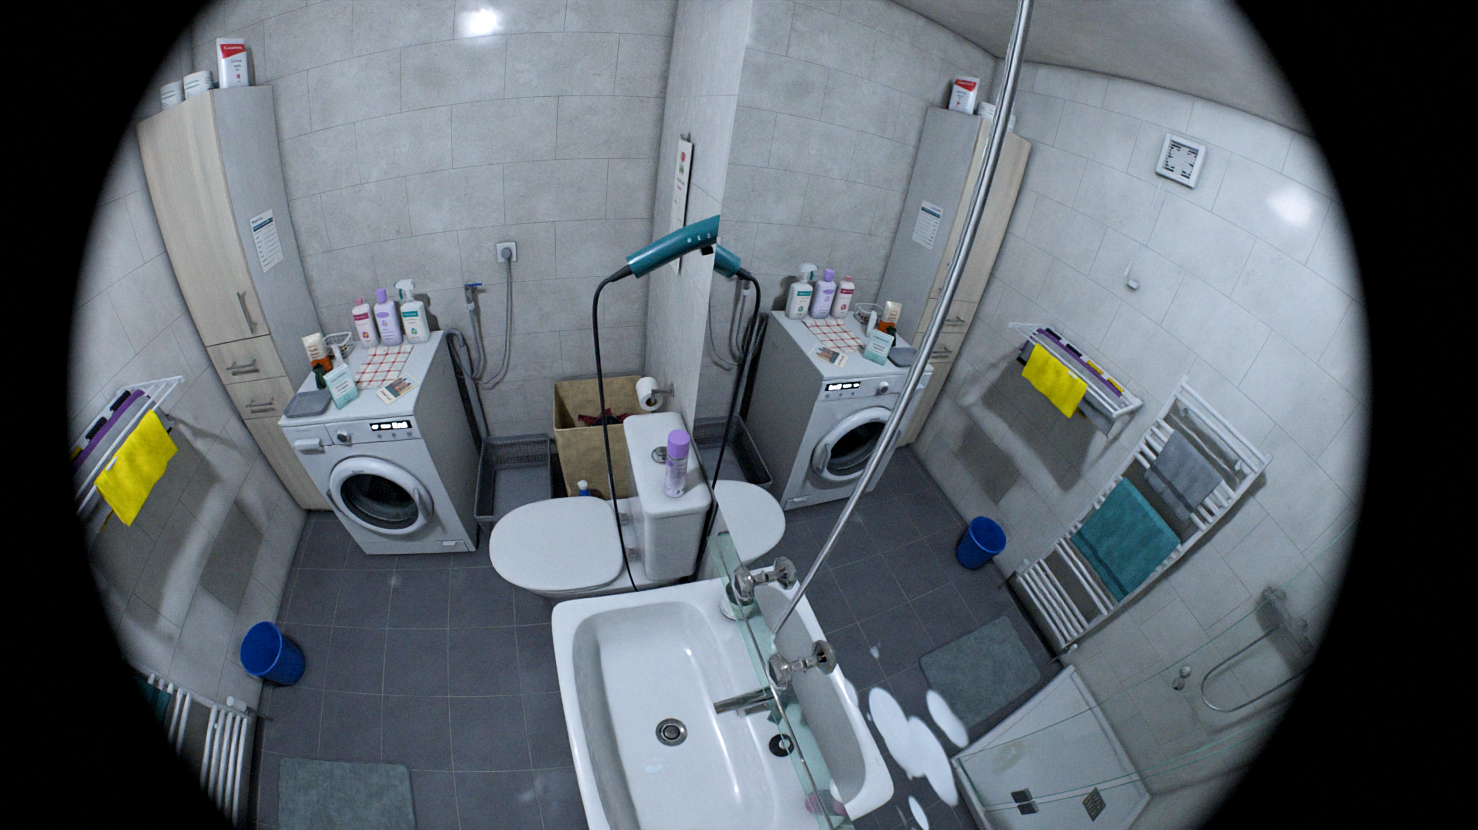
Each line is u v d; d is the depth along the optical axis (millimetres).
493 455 1998
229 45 450
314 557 1356
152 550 501
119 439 356
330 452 1107
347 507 1225
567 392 1966
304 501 1433
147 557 473
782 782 538
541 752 1050
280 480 1326
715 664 786
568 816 880
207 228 661
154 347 595
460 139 1171
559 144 1319
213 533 814
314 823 517
